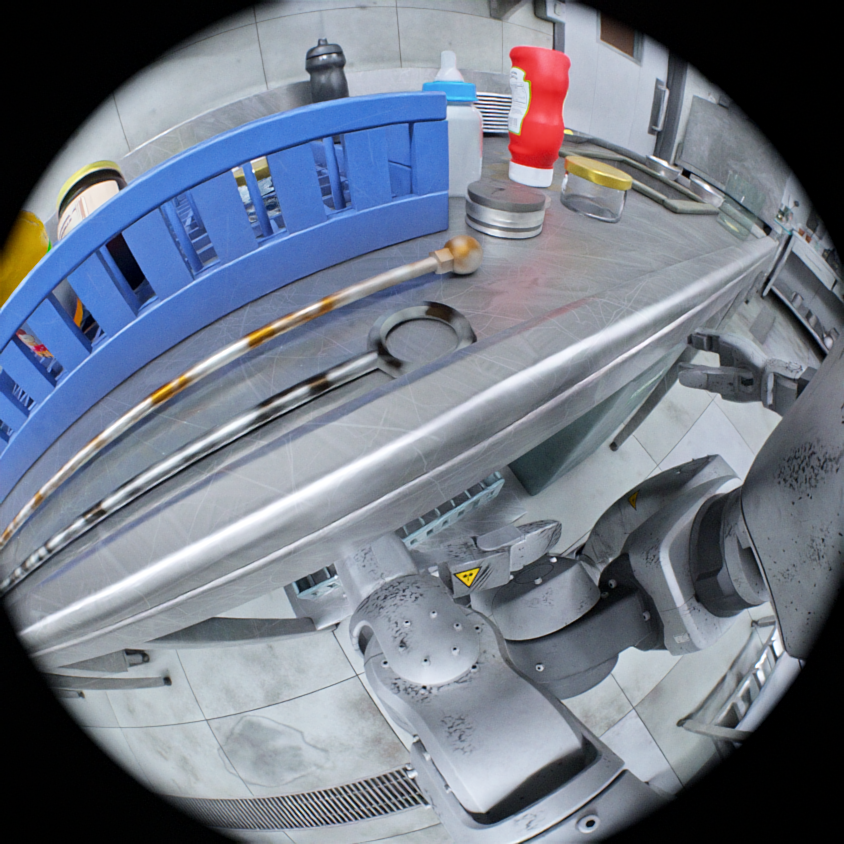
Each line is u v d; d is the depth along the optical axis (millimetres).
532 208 168
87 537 93
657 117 739
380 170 140
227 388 131
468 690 86
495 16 296
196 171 90
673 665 608
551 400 120
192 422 123
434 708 80
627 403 555
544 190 248
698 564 145
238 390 130
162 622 90
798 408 72
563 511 927
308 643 757
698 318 171
